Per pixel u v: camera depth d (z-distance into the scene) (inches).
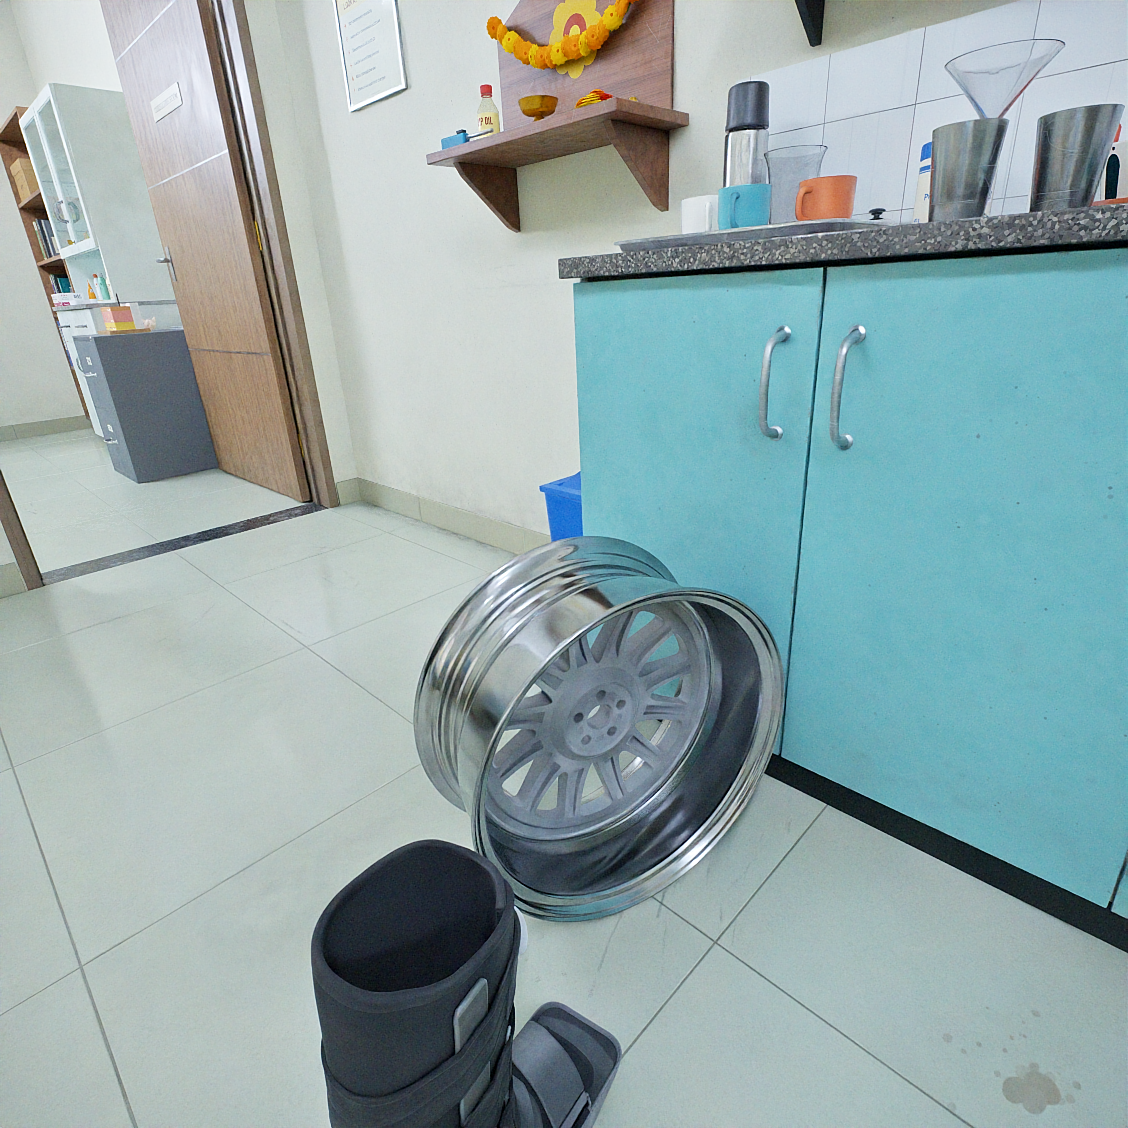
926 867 37.65
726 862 38.67
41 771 49.62
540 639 29.97
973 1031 29.44
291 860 40.46
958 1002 30.64
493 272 73.26
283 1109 27.97
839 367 29.98
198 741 52.07
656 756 40.30
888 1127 26.30
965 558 30.27
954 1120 26.40
